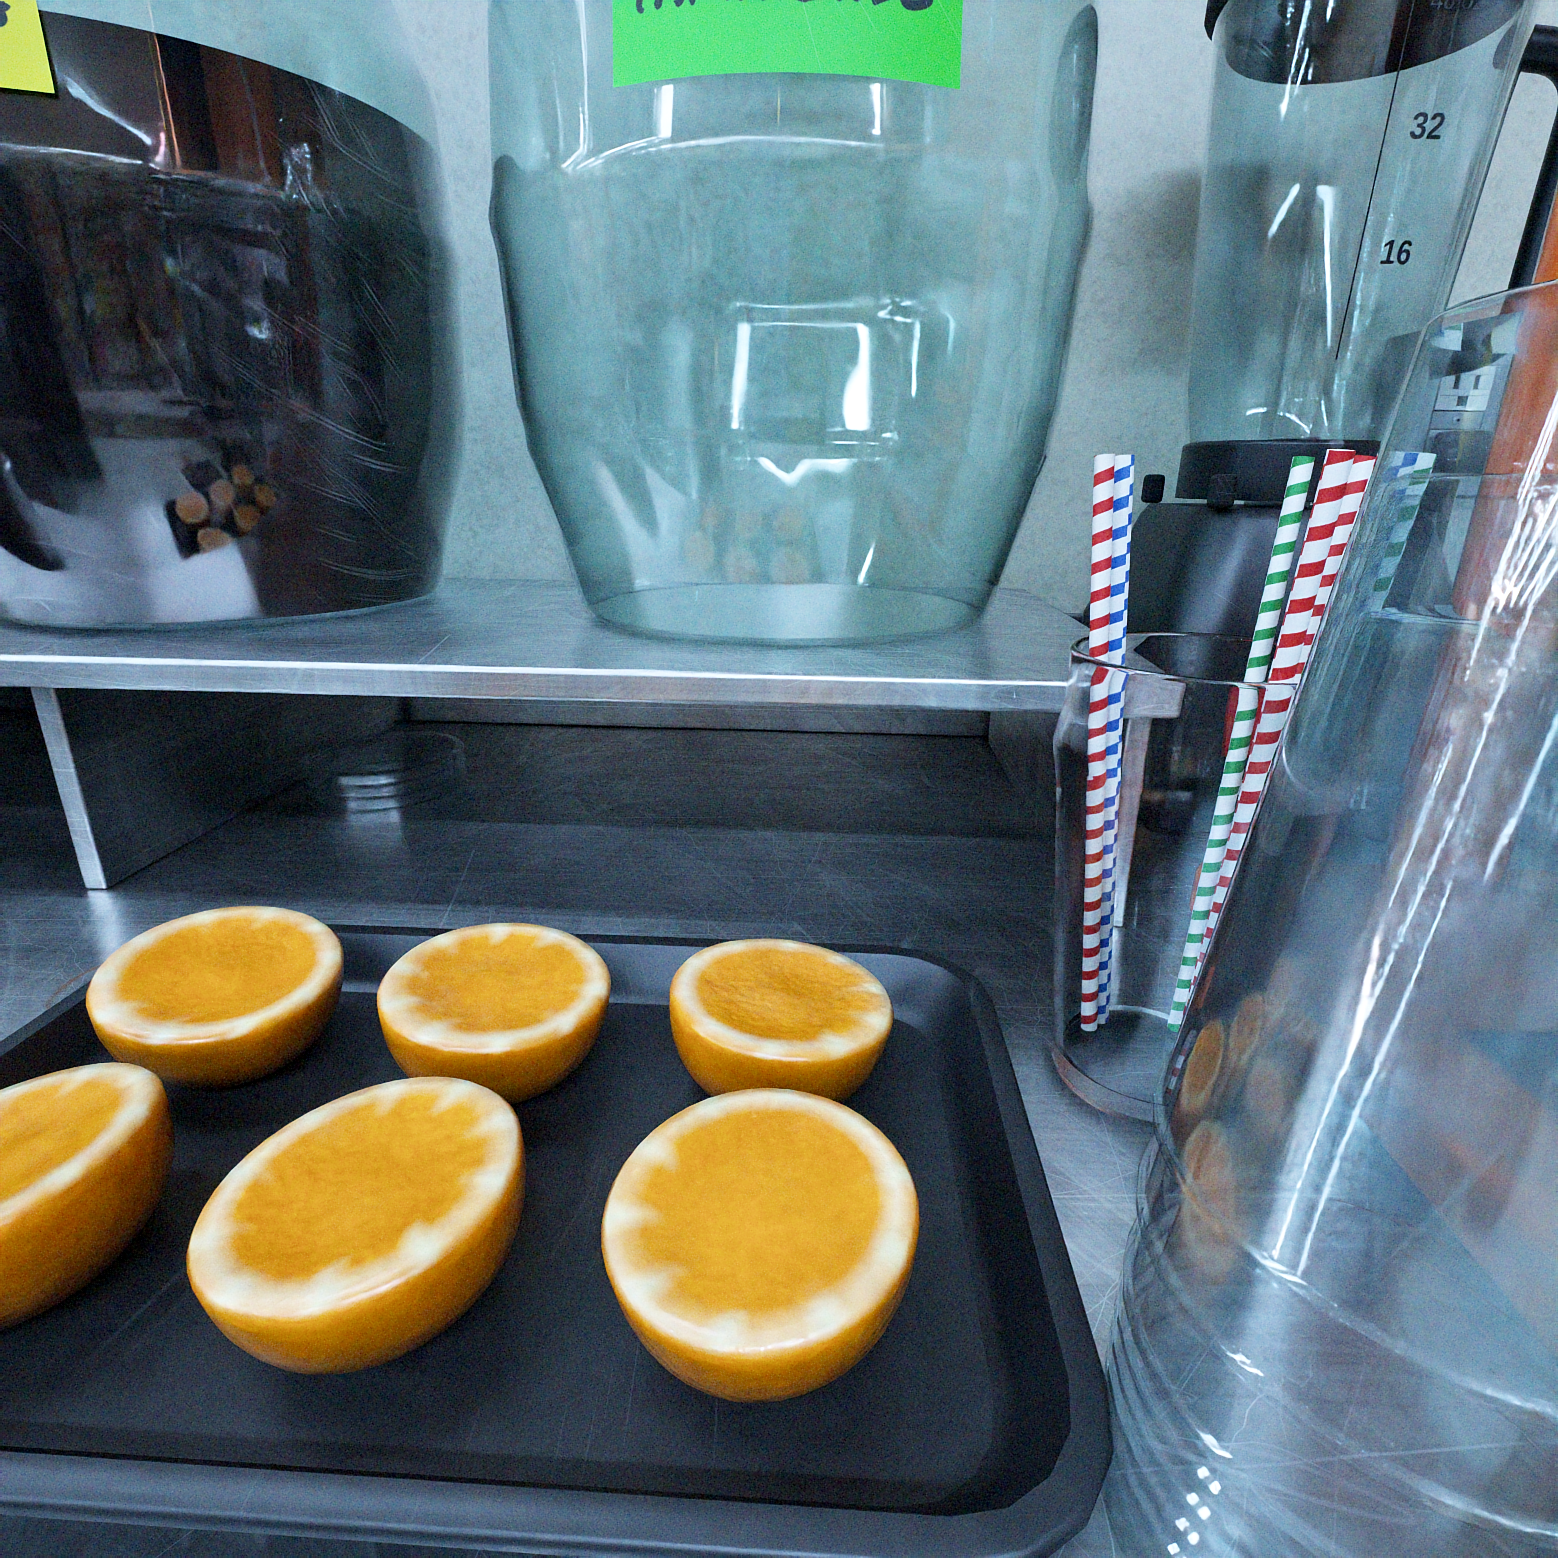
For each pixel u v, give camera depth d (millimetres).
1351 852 503
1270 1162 273
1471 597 334
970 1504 175
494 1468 184
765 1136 226
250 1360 205
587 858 483
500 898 436
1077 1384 183
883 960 346
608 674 378
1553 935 351
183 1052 268
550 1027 273
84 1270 208
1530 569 318
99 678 391
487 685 382
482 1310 218
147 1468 165
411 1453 186
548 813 546
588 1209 249
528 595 601
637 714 728
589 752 666
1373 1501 183
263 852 485
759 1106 233
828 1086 262
